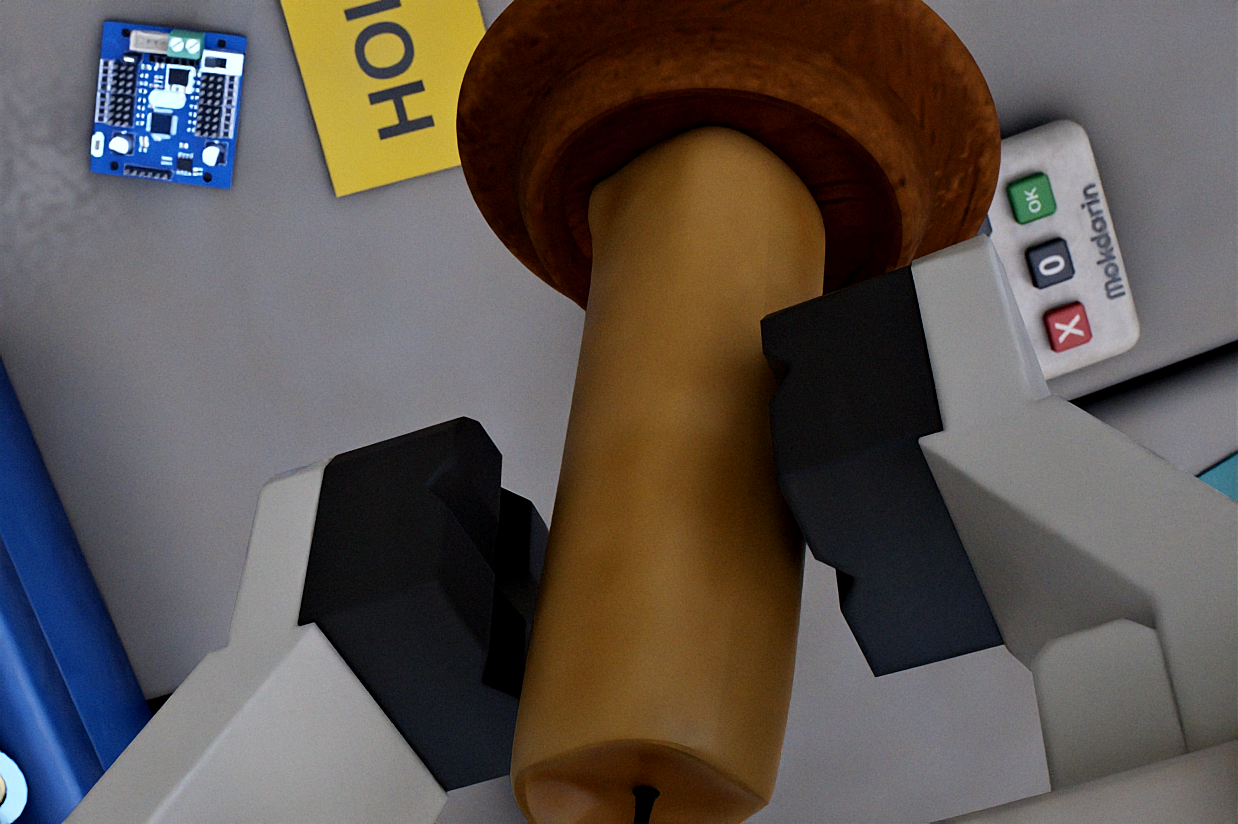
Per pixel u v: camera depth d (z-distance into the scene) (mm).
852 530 99
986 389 93
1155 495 81
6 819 569
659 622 101
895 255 129
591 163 135
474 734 114
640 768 100
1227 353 585
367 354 618
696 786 100
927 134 126
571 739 98
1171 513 79
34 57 610
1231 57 554
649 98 125
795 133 128
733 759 96
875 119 123
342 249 611
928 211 130
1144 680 73
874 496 97
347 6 590
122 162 611
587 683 100
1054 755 73
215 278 619
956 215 132
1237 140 559
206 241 617
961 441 92
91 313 628
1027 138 555
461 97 139
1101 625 77
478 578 112
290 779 109
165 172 607
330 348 619
